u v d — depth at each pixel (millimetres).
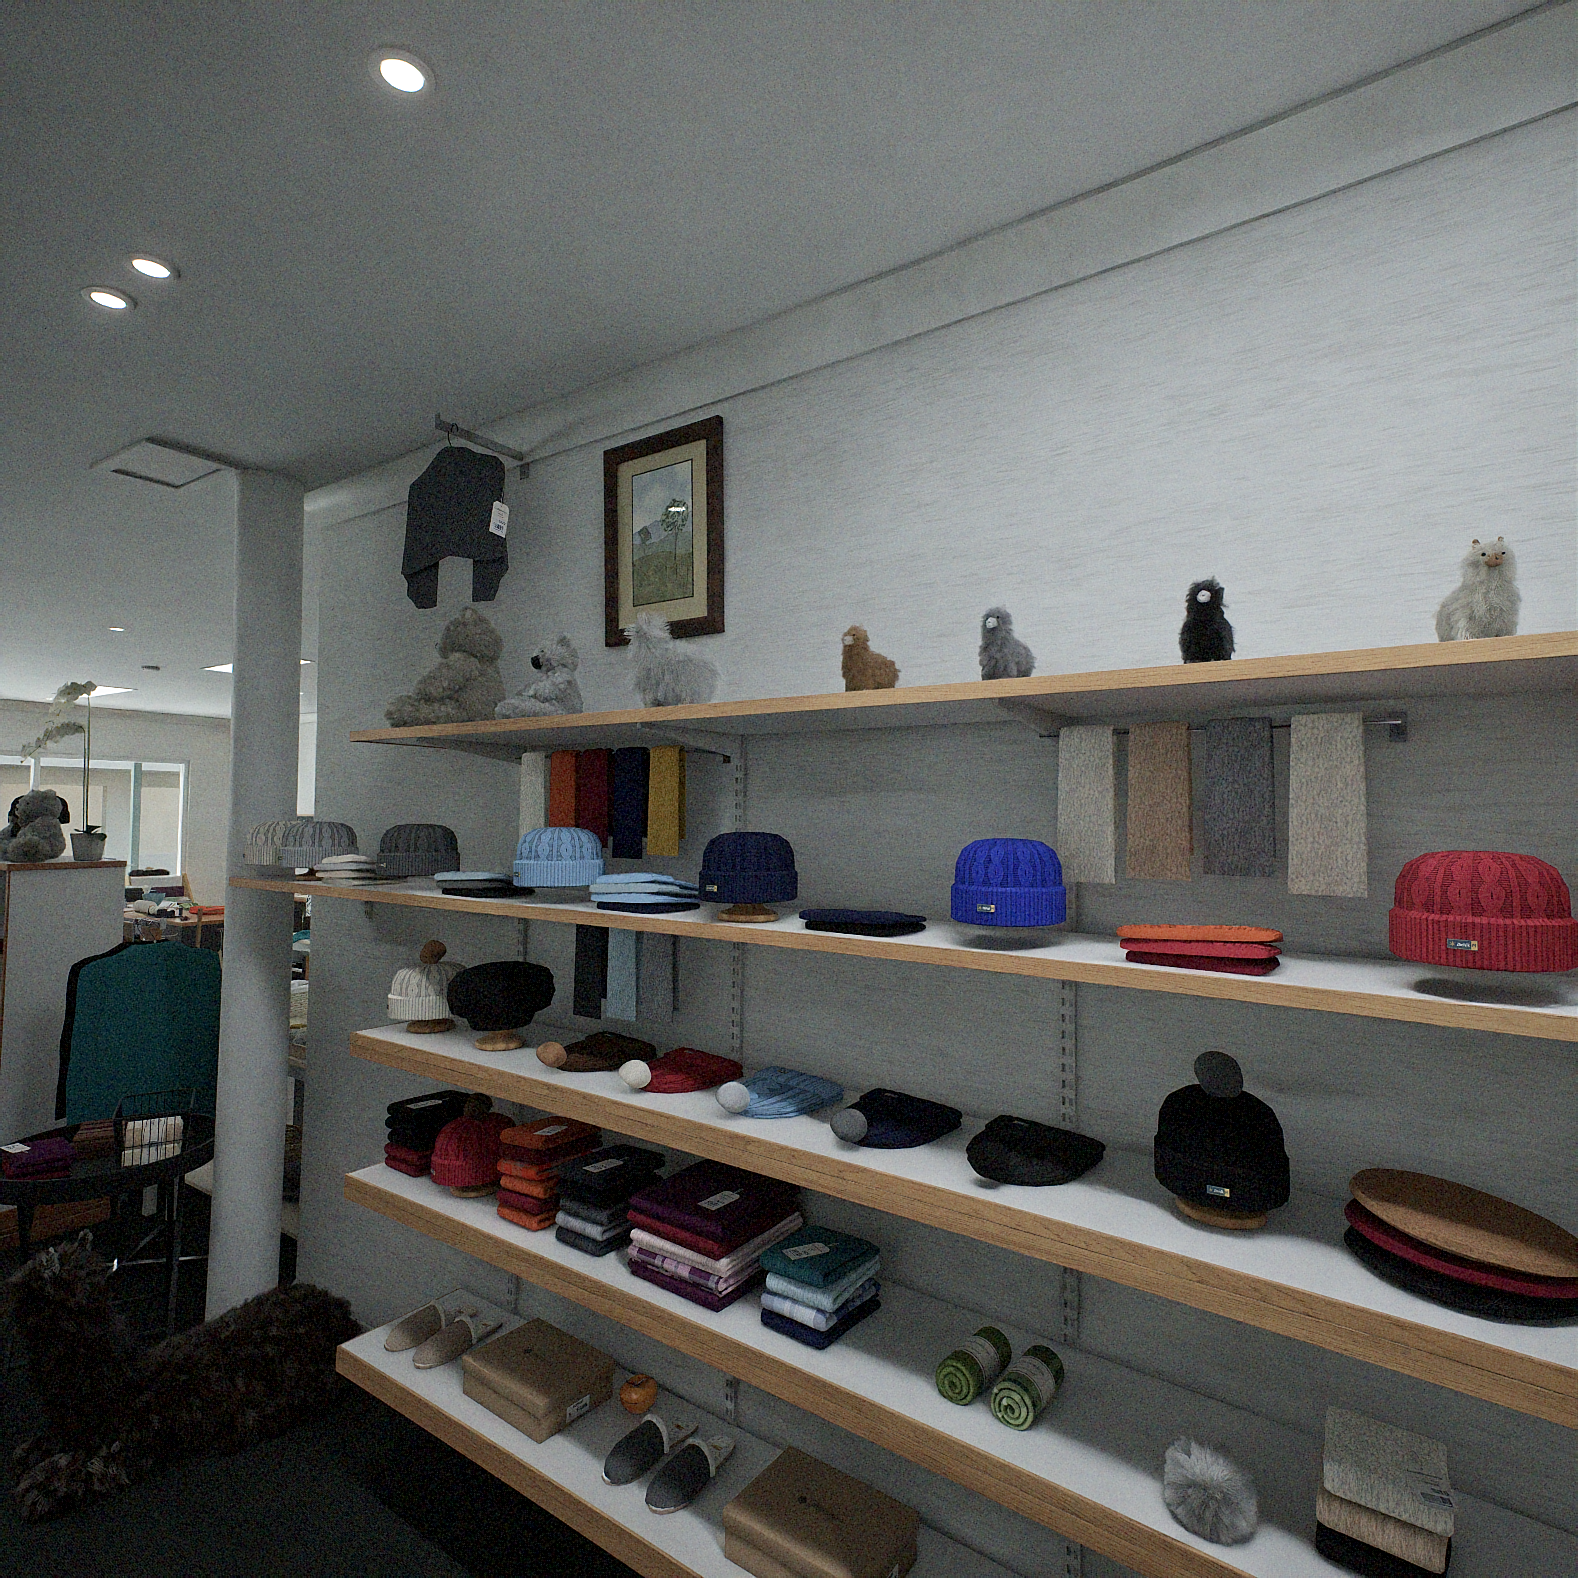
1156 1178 1518
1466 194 1537
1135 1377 1735
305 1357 2943
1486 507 1504
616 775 2424
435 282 2117
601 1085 2149
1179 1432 1588
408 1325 2646
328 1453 2805
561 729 2275
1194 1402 1669
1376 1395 1556
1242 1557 1333
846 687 1953
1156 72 1516
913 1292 2017
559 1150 2349
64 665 7904
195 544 4234
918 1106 1890
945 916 2023
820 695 1750
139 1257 4015
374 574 3389
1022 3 1393
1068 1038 1846
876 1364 1755
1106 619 1841
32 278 2162
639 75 1528
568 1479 2116
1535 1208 1446
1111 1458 1520
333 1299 3171
